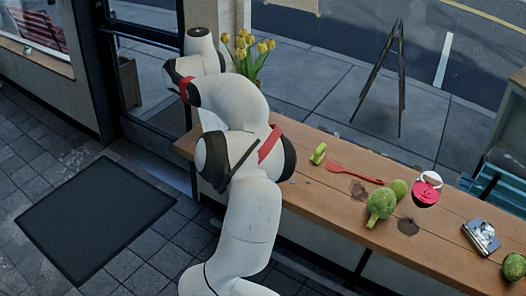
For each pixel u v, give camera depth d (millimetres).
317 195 1202
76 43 2433
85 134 3086
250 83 805
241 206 677
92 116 2834
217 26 1581
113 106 2818
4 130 3201
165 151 2699
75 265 2043
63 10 2330
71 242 2181
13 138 3092
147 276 1994
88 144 2975
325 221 1124
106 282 1959
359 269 1631
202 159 715
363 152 1359
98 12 2354
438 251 962
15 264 2033
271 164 733
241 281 771
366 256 1557
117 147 2920
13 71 3628
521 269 749
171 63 1014
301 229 1924
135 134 2857
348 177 1258
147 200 2459
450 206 1098
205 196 2354
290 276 1949
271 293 744
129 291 1914
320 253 1923
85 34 2362
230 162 703
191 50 1072
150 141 2764
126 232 2247
